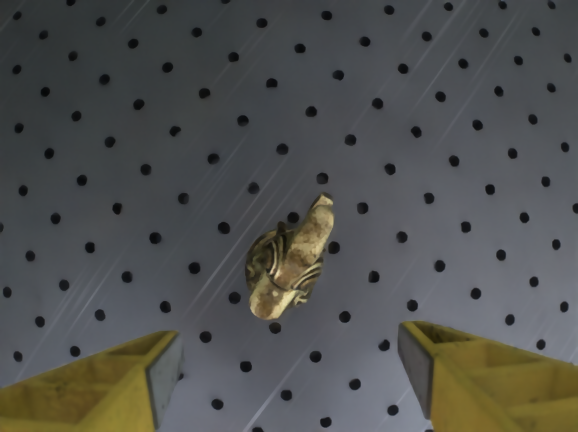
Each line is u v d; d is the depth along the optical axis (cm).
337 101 22.6
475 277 22.2
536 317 22.1
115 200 22.1
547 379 6.6
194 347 21.7
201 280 21.9
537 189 22.5
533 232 22.4
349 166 22.4
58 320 21.6
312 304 22.0
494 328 22.1
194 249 22.0
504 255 22.5
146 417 7.6
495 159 22.6
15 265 21.8
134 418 7.0
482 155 22.6
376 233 22.2
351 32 22.8
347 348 21.9
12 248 21.8
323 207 13.5
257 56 22.7
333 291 22.0
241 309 21.9
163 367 8.6
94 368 8.2
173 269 21.9
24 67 22.4
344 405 21.7
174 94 22.4
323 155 22.4
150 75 22.5
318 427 21.6
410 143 22.5
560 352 22.0
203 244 22.0
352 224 22.2
